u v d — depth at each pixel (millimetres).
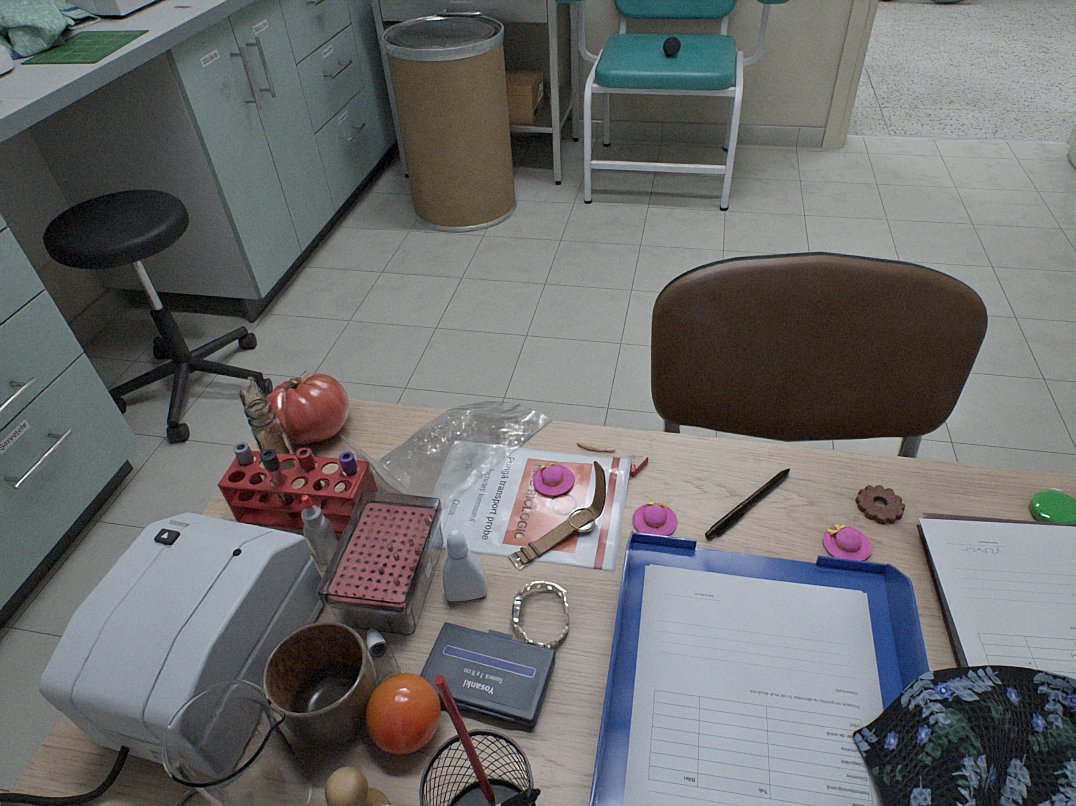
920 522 749
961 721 548
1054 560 709
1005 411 1962
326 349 2290
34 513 1564
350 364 2229
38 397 1545
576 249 2675
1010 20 4459
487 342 2283
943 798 512
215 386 2178
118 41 1702
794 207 2840
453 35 2473
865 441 1902
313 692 655
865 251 2583
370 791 582
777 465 845
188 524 648
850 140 3274
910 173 3012
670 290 1073
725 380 1154
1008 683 585
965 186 2909
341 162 2748
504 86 2602
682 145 3309
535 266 2600
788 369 1137
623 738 616
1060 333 2198
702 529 782
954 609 675
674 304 1077
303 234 2531
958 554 719
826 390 1149
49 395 1572
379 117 3030
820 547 759
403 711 589
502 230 2802
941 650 669
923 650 600
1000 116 3401
